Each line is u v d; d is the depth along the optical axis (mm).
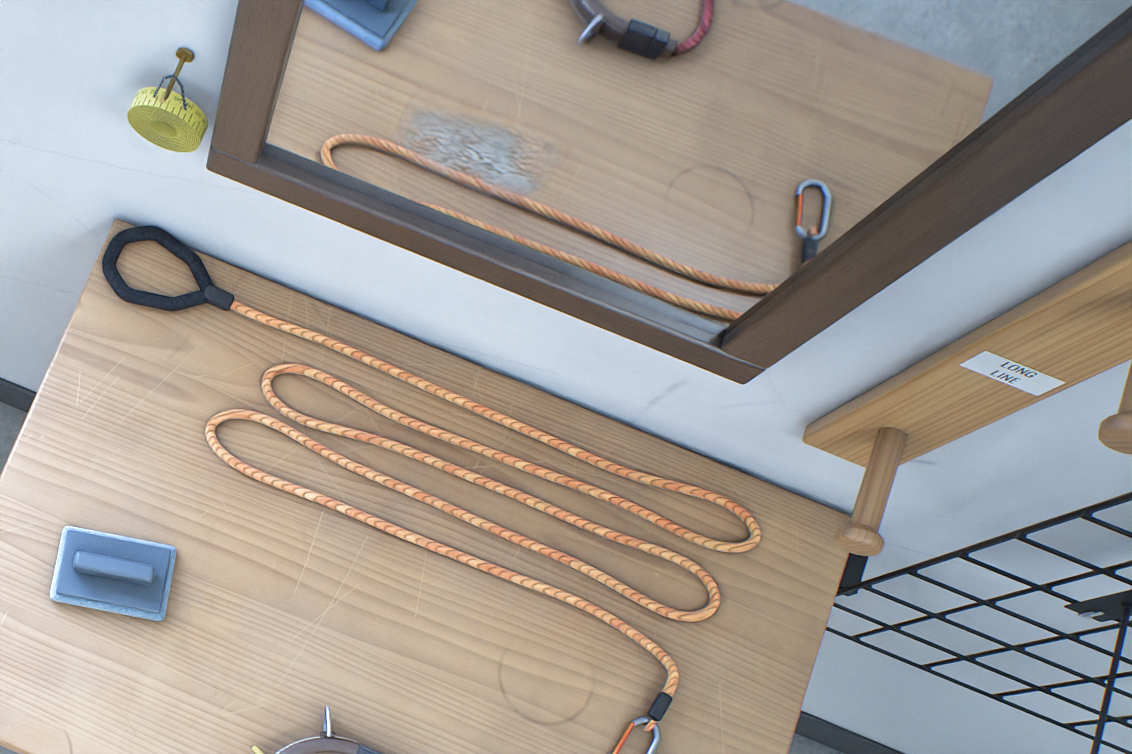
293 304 1385
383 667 1312
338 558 1333
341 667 1312
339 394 1367
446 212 1125
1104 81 721
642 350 1231
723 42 824
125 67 1143
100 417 1357
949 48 759
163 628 1316
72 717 1297
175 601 1321
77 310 1379
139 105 1115
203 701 1303
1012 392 1025
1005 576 1224
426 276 1266
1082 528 1207
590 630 1323
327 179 1152
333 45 980
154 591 1304
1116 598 1174
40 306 1745
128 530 1335
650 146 942
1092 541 1221
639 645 1321
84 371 1367
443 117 1007
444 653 1316
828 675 1829
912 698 1780
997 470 1175
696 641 1323
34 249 1581
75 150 1316
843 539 1125
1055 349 957
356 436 1350
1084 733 1502
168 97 1107
